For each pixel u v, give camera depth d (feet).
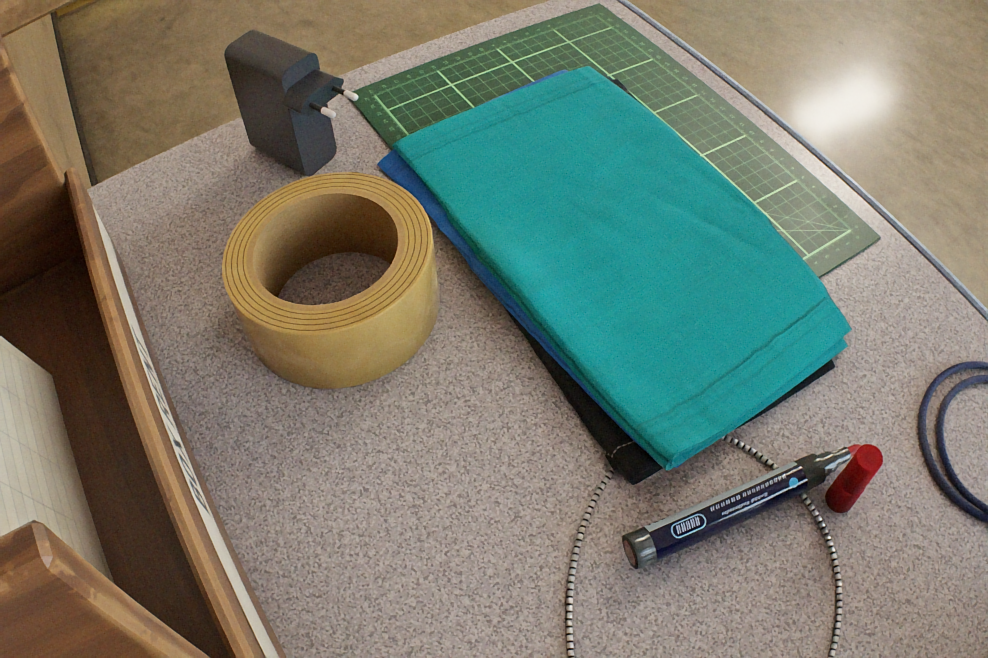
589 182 1.574
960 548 1.125
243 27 7.752
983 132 6.450
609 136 1.654
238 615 0.897
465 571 1.174
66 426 1.231
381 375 1.382
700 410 1.262
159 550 1.100
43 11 1.871
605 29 1.970
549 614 1.127
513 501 1.240
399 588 1.161
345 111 1.821
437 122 1.702
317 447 1.310
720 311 1.375
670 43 1.941
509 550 1.192
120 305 1.229
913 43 7.307
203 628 1.028
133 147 6.703
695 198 1.539
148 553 1.096
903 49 7.228
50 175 1.305
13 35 4.158
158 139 6.738
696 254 1.454
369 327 1.275
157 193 1.697
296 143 1.607
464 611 1.136
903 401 1.301
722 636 1.087
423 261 1.327
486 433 1.314
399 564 1.184
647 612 1.120
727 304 1.383
